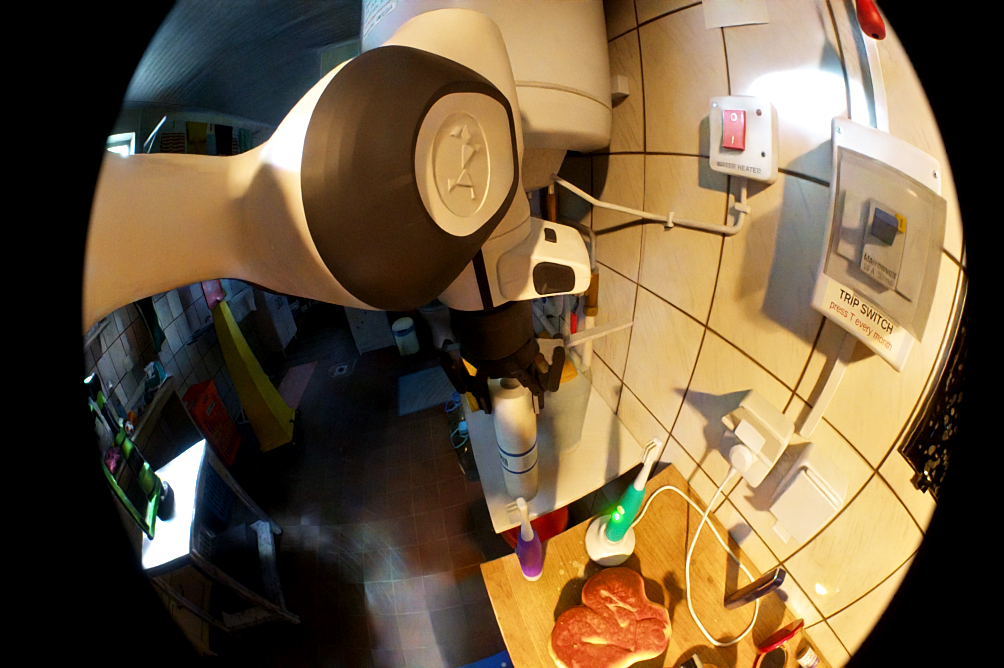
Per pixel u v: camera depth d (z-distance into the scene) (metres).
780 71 0.107
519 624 0.211
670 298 0.370
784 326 0.191
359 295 0.067
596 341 0.617
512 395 0.306
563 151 0.336
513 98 0.130
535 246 0.177
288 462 1.120
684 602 0.191
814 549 0.097
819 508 0.096
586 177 0.517
